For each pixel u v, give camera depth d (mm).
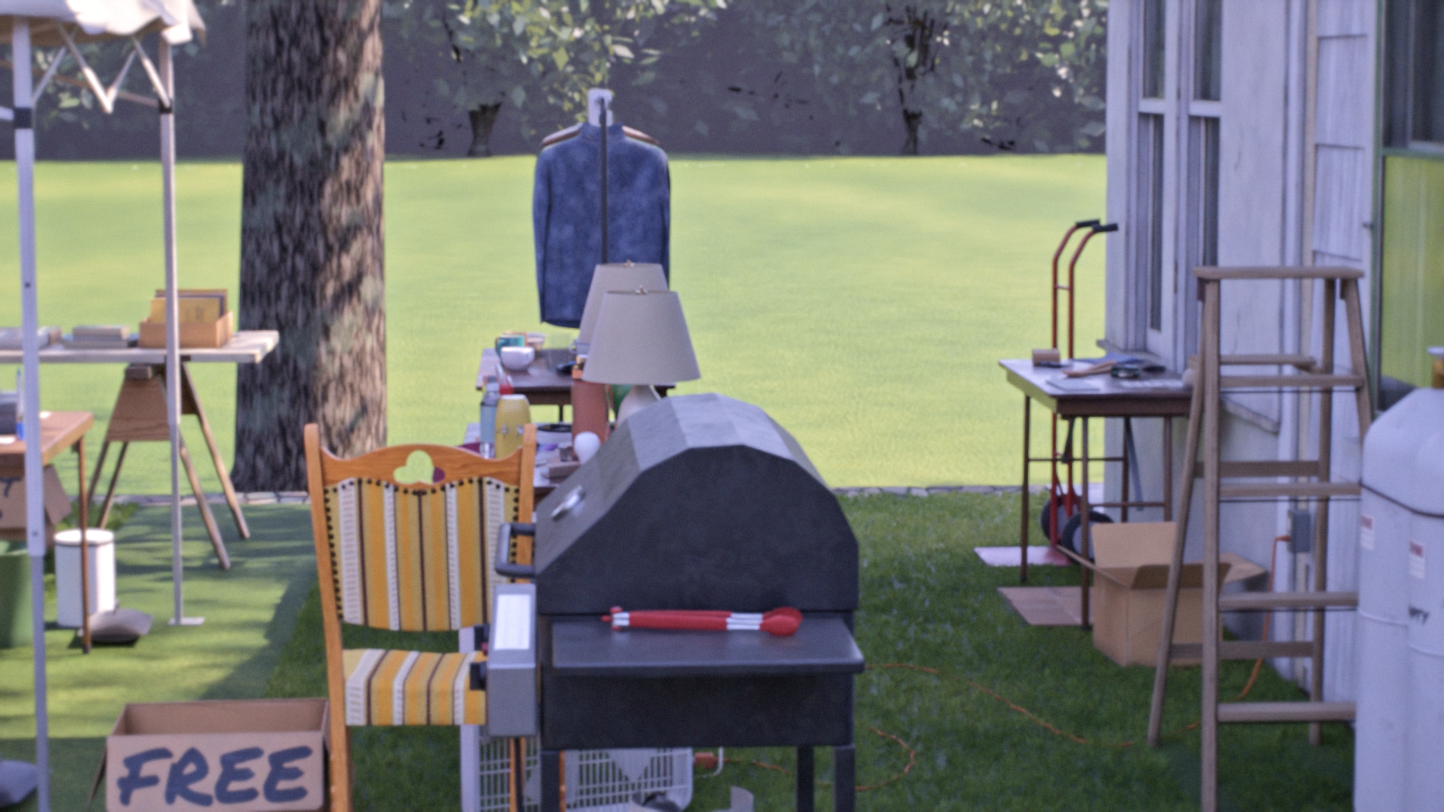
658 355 6588
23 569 8445
